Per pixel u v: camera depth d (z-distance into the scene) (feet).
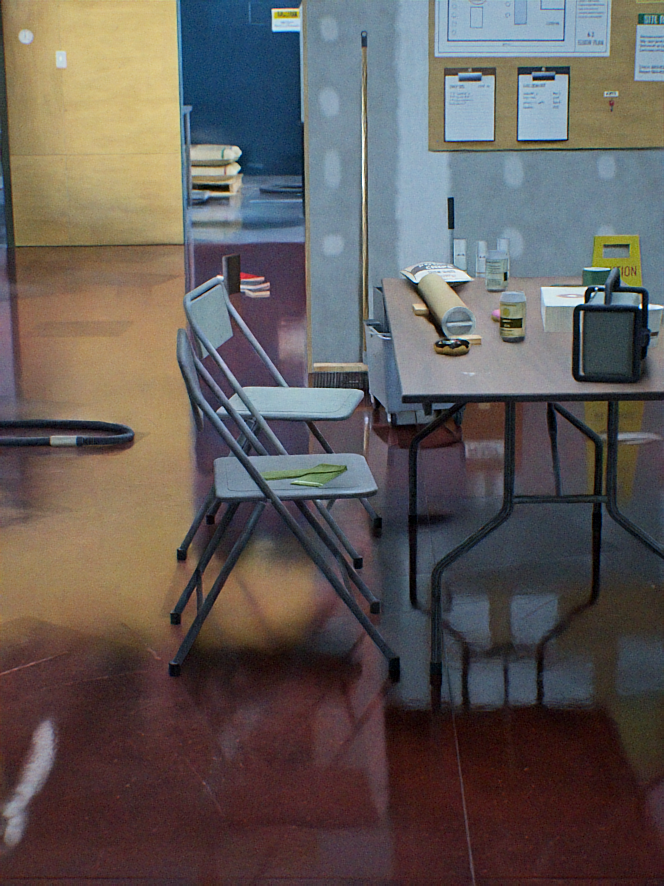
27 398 24.206
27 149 41.385
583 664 13.751
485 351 13.836
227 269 33.518
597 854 10.571
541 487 19.121
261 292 33.643
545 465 20.091
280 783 11.632
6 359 27.177
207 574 16.176
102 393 24.482
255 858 10.575
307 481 13.618
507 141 24.883
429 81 24.709
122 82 40.964
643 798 11.335
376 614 14.999
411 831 10.907
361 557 16.286
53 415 23.091
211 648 14.217
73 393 24.507
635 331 12.396
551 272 25.371
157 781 11.687
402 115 24.888
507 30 24.516
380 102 24.851
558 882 10.229
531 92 24.640
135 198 41.600
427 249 25.333
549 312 14.686
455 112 24.729
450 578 15.965
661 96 24.686
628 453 20.612
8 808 11.306
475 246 25.306
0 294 34.119
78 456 20.808
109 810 11.258
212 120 57.770
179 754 12.123
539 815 11.107
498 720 12.652
